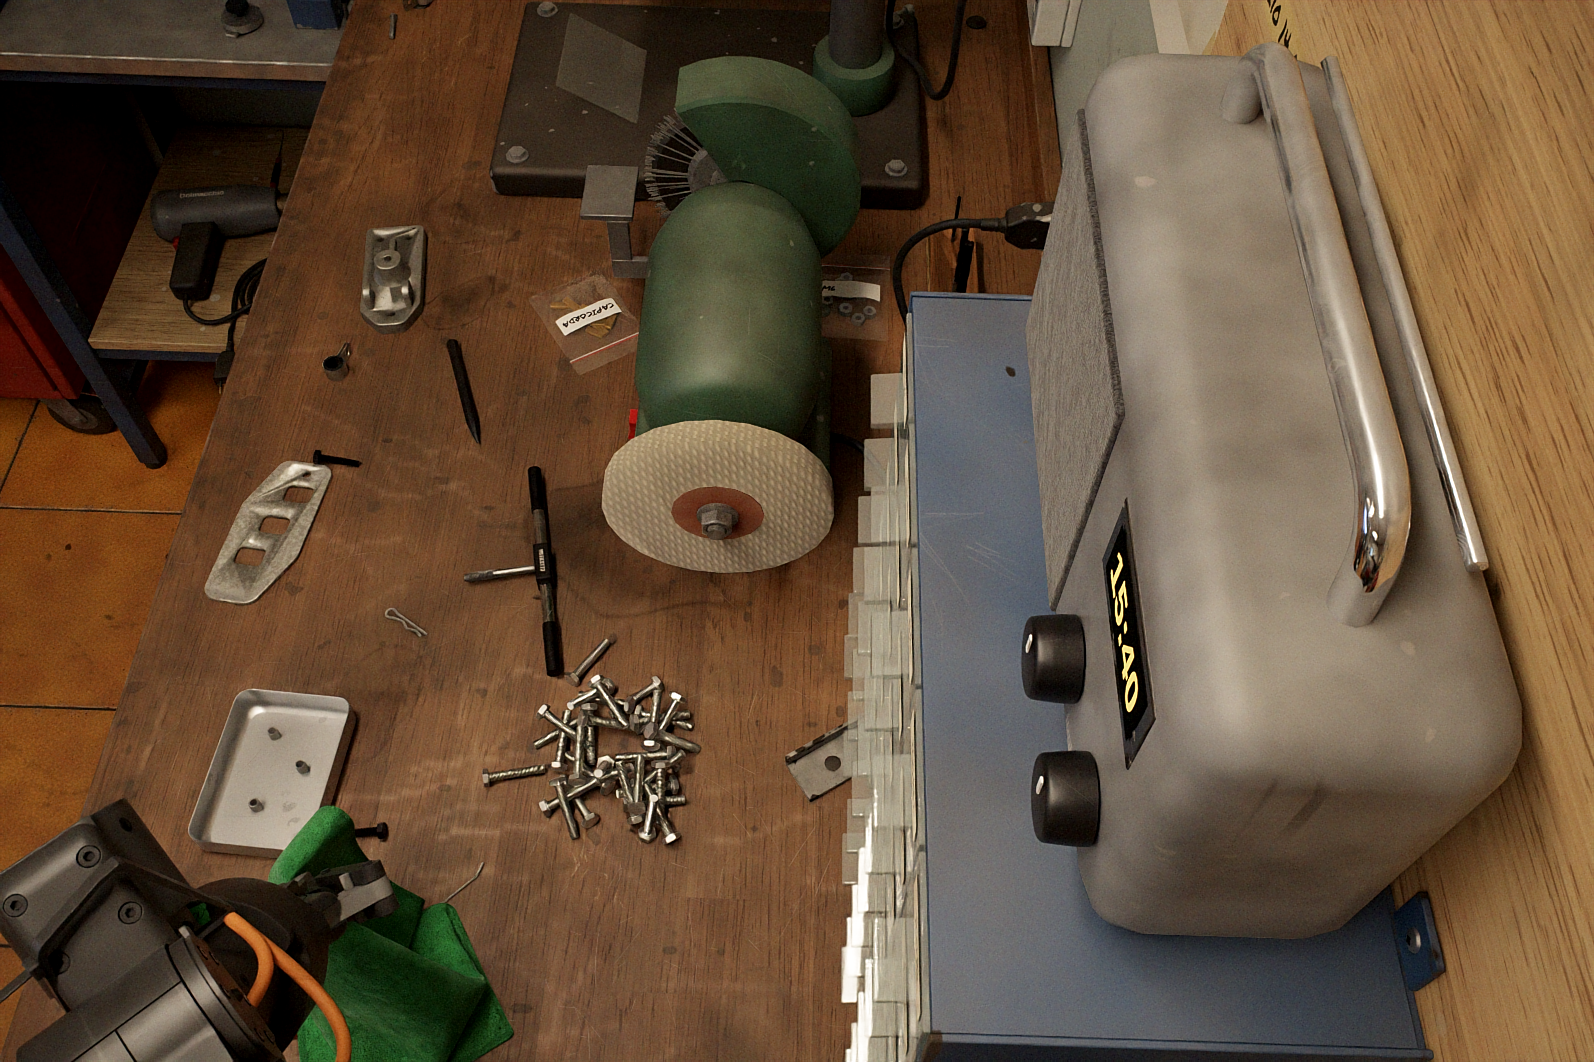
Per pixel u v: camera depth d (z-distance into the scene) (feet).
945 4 4.649
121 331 6.344
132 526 6.921
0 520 6.923
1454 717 1.031
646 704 3.169
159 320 6.386
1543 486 1.213
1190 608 1.092
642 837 2.968
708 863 2.961
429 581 3.340
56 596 6.686
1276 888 1.228
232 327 6.328
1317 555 1.101
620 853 2.969
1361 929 1.449
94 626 6.598
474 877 2.926
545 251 3.965
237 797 3.018
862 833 3.007
